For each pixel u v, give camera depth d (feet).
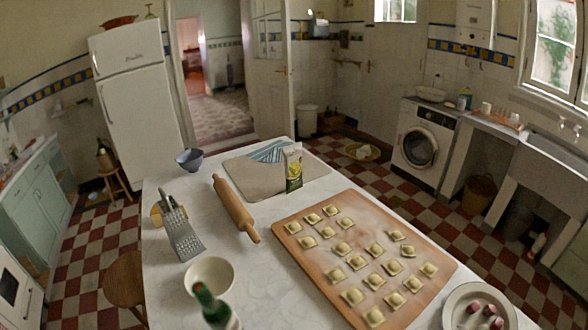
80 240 5.068
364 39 8.964
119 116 5.397
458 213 5.856
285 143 3.826
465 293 1.380
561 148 3.349
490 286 1.353
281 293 1.640
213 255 1.787
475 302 1.249
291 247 1.964
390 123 9.543
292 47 9.453
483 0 3.733
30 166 3.785
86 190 7.237
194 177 3.104
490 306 1.183
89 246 4.931
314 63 10.400
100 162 5.761
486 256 4.386
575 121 2.913
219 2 16.961
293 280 1.742
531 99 4.065
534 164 3.355
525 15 3.202
